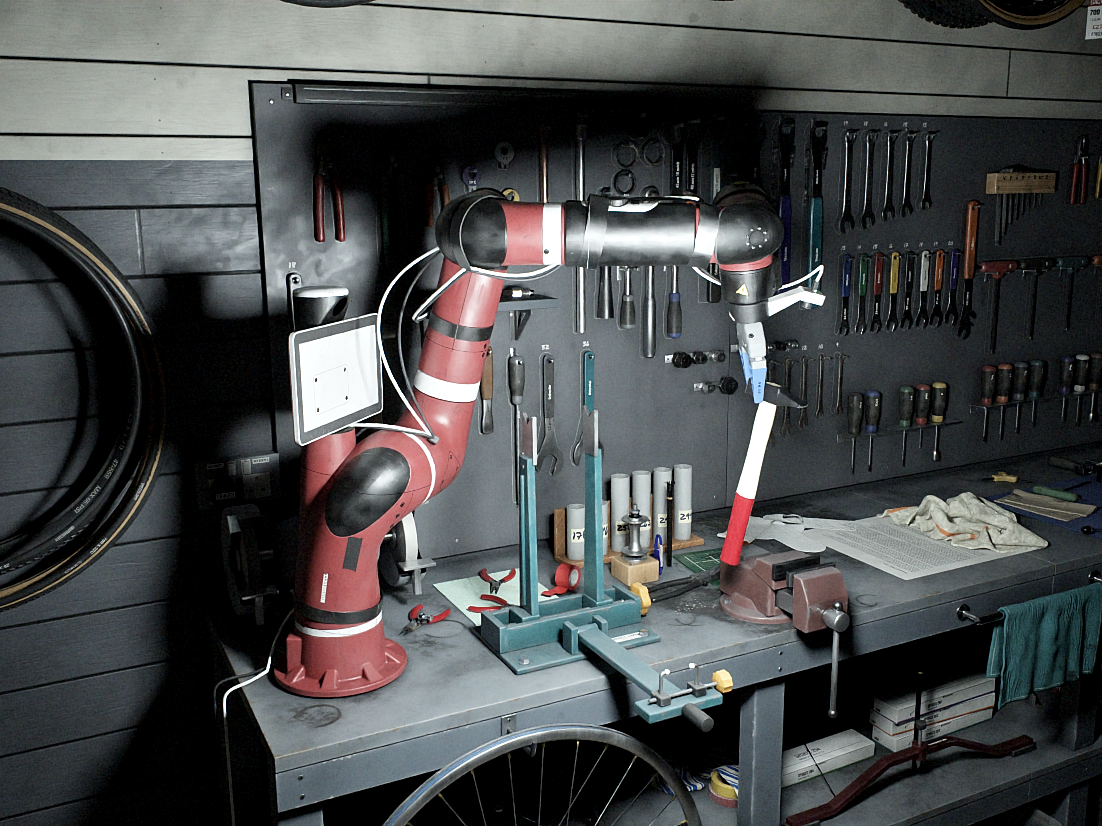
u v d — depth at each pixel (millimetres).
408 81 1942
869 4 2392
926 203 2552
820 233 2385
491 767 2251
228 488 1858
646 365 2267
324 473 1568
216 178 1819
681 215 1441
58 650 1838
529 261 1475
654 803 2112
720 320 2335
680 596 1958
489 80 2013
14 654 1806
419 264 1993
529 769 2114
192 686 1958
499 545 2180
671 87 2196
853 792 2060
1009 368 2730
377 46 1904
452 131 1977
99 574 1847
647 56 2157
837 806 2045
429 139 1959
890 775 2202
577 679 1632
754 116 2280
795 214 2377
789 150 2312
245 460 1887
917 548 2201
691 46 2200
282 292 1886
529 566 1720
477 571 2100
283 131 1837
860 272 2473
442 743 1532
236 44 1795
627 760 2272
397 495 1551
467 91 1960
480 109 1994
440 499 2100
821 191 2400
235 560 1859
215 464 1865
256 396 1917
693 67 2211
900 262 2548
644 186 2186
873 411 2541
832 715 1753
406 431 1607
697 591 1982
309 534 1566
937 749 2151
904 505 2499
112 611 1868
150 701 1927
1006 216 2685
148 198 1775
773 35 2288
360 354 1624
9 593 1688
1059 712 2441
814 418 2511
